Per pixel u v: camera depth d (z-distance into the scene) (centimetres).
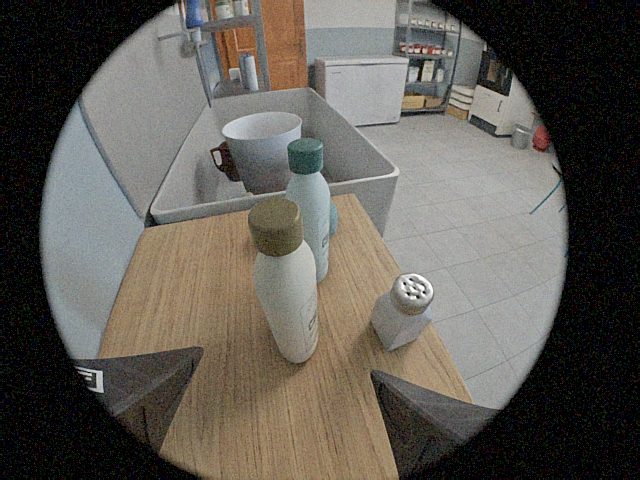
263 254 16.6
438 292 125.2
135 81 46.1
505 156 240.6
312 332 22.5
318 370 25.6
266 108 127.8
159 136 57.3
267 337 28.8
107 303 32.2
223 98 119.9
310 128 139.0
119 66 38.9
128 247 40.4
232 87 142.2
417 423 5.5
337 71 256.5
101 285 31.7
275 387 24.5
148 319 31.1
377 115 302.1
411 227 164.2
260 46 108.1
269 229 13.7
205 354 27.5
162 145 58.6
